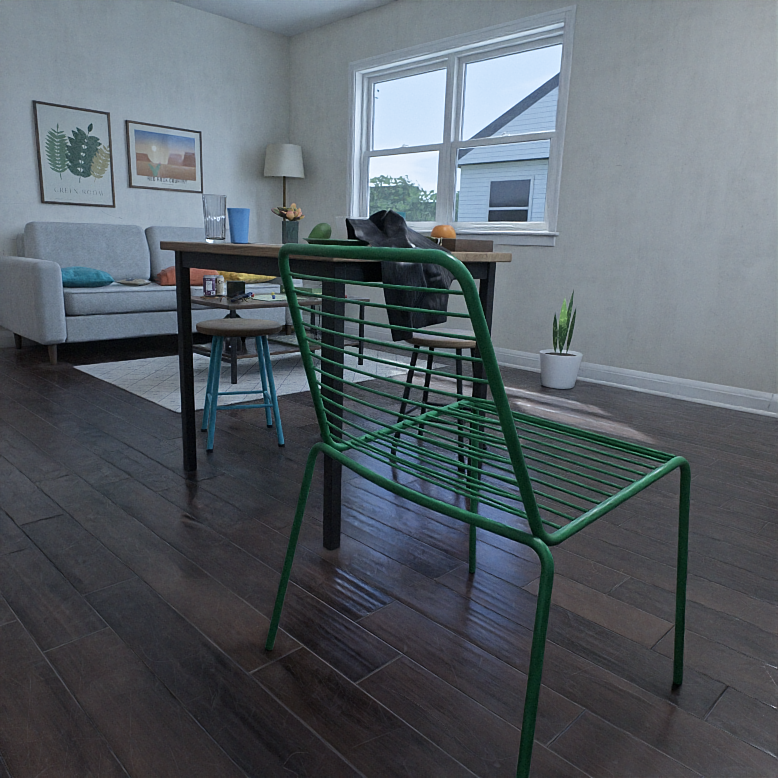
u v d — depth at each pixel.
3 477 2.048
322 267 1.513
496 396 0.733
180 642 1.249
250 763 0.967
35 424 2.617
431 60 4.427
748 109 3.052
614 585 1.514
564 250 3.837
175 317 4.216
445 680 1.165
